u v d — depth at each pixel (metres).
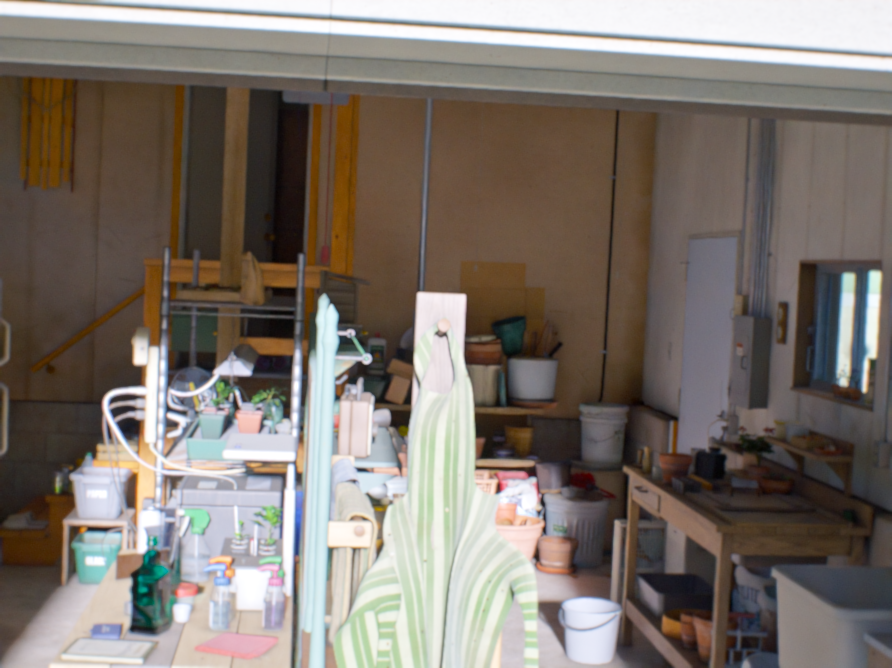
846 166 5.786
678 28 1.769
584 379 9.048
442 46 1.816
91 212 8.651
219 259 9.135
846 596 4.499
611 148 8.990
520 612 7.078
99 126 8.630
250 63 1.931
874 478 5.375
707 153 7.823
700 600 6.106
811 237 6.159
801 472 5.839
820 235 6.051
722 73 1.938
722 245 7.430
